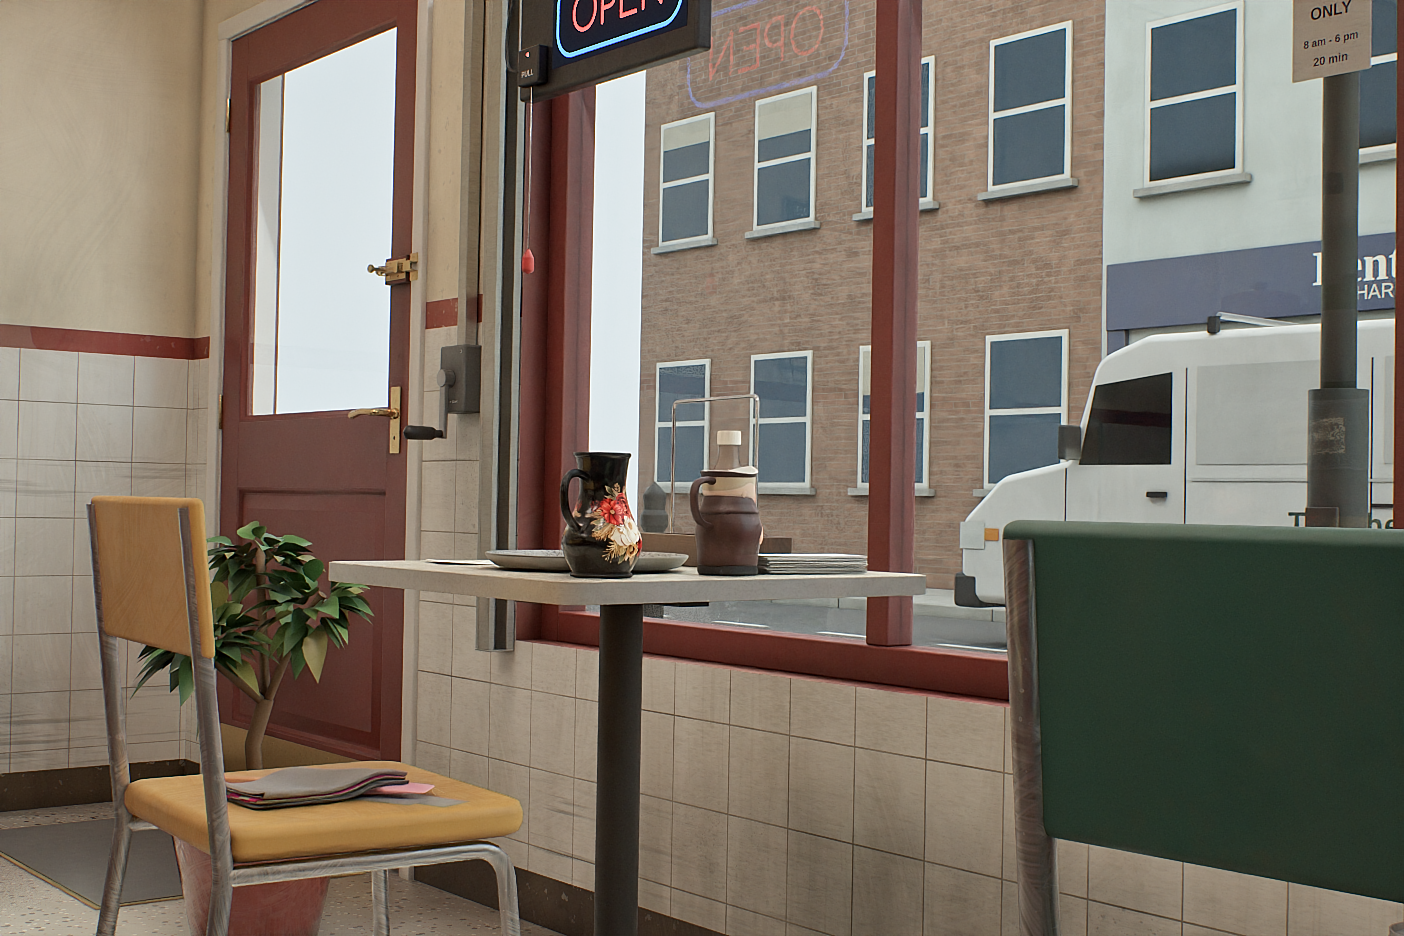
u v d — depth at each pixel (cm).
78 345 452.0
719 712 293.4
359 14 402.6
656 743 306.8
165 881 362.8
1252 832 81.4
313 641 309.1
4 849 391.1
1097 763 87.7
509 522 342.4
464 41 358.2
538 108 347.0
